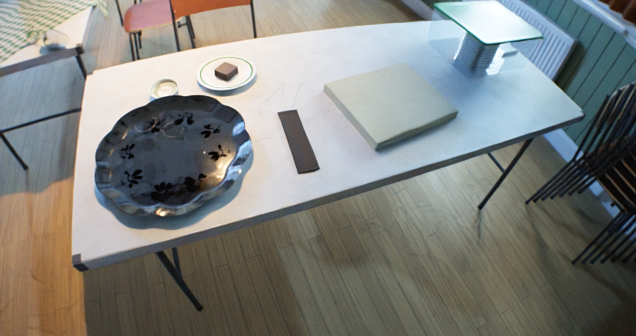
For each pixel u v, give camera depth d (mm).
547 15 2004
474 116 1132
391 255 1580
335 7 3133
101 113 949
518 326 1395
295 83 1127
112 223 730
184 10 1551
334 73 1187
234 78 1103
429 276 1528
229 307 1337
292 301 1390
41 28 1246
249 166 888
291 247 1551
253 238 1556
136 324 1225
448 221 1735
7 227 1368
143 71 1096
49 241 1374
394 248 1605
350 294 1439
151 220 752
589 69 1836
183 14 1560
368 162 943
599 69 1773
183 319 1275
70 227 1440
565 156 2150
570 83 1993
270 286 1420
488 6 1376
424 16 3178
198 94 1045
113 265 1366
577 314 1442
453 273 1548
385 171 929
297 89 1108
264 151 926
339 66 1218
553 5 1938
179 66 1130
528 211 1832
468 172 1970
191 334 1242
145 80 1066
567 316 1434
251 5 1712
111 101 987
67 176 1619
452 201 1820
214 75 1104
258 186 852
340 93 1066
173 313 1283
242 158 883
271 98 1067
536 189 1948
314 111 1049
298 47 1271
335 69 1203
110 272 1343
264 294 1394
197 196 810
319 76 1166
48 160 1665
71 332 1145
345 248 1579
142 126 933
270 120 1004
